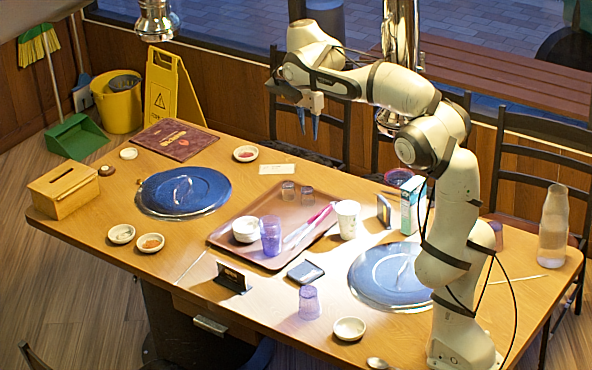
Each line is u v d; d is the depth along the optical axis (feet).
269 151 11.649
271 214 10.511
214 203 10.712
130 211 10.761
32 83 17.043
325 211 10.354
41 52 16.692
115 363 12.146
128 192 11.095
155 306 11.268
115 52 17.469
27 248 14.397
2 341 12.611
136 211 10.753
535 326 8.706
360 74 7.643
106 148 16.779
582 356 11.642
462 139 7.572
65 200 10.677
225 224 10.304
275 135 13.915
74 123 16.888
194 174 11.242
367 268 9.551
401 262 9.597
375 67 7.626
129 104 16.863
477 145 13.543
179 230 10.389
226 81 16.046
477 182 7.439
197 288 9.532
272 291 9.418
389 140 12.718
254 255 9.911
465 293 8.011
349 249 9.905
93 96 18.079
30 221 10.821
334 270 9.630
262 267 9.750
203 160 11.578
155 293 11.115
